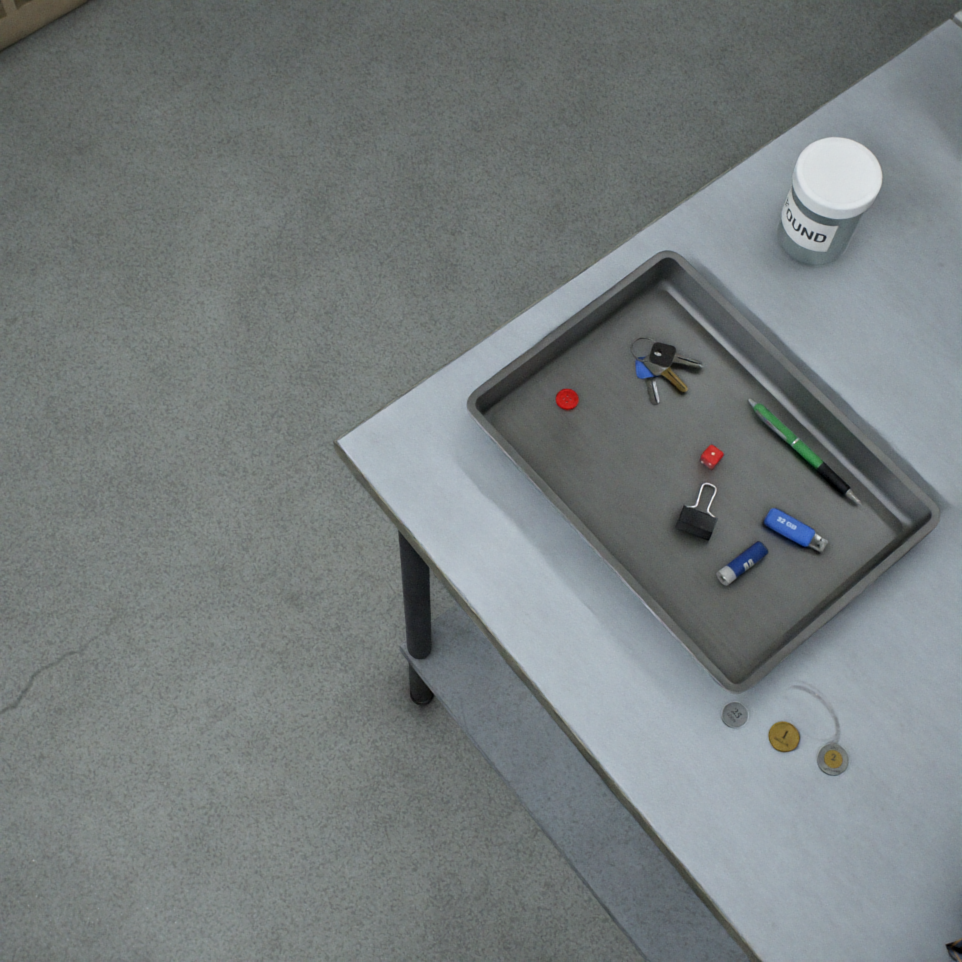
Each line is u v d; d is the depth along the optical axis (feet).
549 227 8.259
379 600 7.426
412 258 8.171
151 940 6.796
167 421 7.778
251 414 7.801
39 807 7.015
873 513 4.448
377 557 7.511
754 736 4.201
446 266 8.155
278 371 7.898
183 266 8.130
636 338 4.659
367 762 7.119
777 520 4.403
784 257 4.793
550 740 6.361
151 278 8.099
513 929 6.838
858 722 4.221
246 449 7.725
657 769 4.161
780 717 4.223
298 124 8.492
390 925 6.837
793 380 4.502
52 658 7.288
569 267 8.164
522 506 4.454
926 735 4.209
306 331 7.990
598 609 4.336
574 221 8.276
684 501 4.454
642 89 8.619
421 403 4.577
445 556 4.390
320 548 7.525
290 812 7.024
